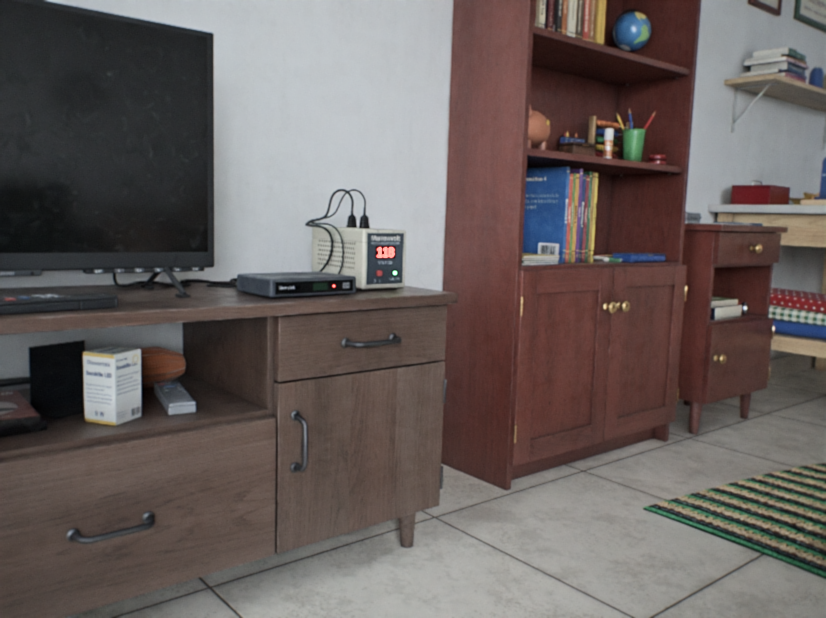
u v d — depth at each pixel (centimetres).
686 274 248.3
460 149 201.2
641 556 158.7
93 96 123.7
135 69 127.5
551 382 199.9
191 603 134.2
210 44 135.5
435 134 203.5
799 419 277.0
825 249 368.5
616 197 252.5
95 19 122.6
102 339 152.8
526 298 188.3
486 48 191.7
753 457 229.5
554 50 201.5
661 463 221.0
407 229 201.1
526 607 136.4
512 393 191.3
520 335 188.5
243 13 164.2
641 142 221.8
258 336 131.2
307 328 131.1
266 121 170.8
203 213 138.3
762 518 179.7
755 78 285.8
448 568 150.6
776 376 355.0
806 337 282.2
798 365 369.6
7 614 104.7
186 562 121.4
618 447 233.8
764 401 304.0
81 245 125.2
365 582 143.8
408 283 203.5
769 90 305.2
